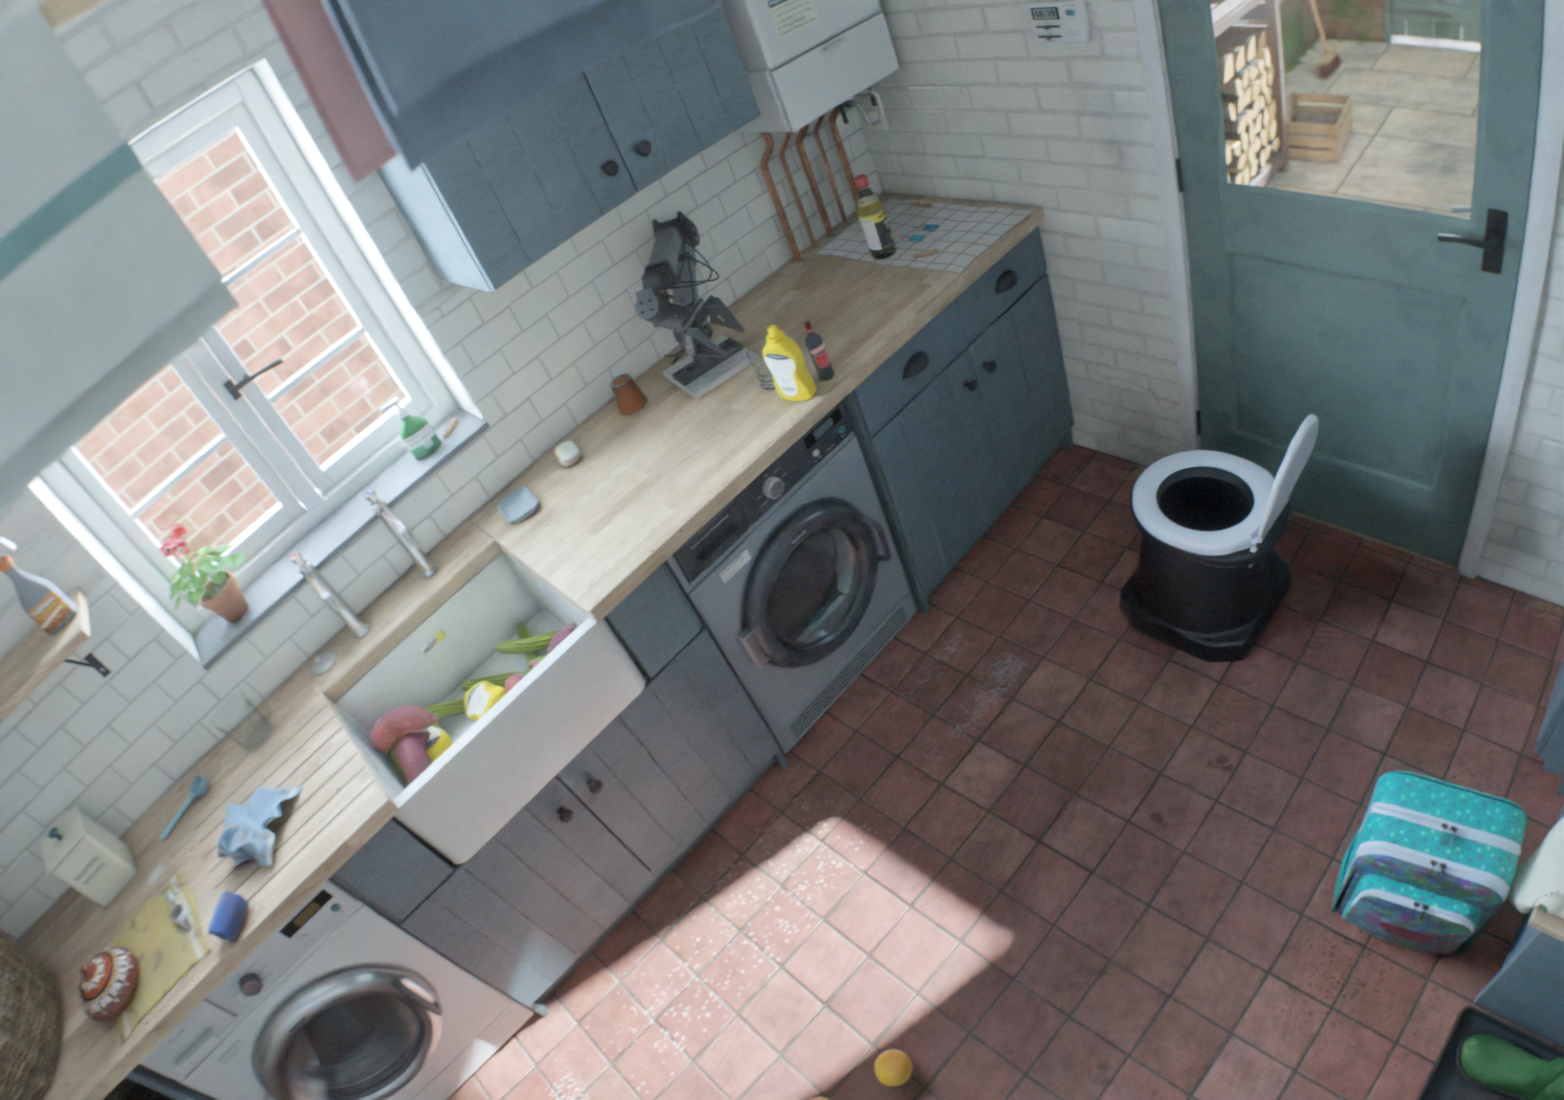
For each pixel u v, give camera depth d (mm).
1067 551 2693
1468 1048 1325
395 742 1880
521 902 1906
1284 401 2259
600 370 2325
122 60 1322
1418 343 1841
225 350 1797
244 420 1856
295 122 1643
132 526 1748
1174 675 2255
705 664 2084
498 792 1760
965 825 2155
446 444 2106
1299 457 1822
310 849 1530
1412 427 1996
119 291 674
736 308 2526
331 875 1566
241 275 1776
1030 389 2682
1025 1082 1658
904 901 2061
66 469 1615
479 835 1757
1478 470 1912
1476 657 1946
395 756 1928
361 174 833
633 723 1983
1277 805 1900
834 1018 1895
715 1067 1885
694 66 1865
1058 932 1877
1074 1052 1670
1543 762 1692
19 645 1478
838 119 2596
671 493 1970
